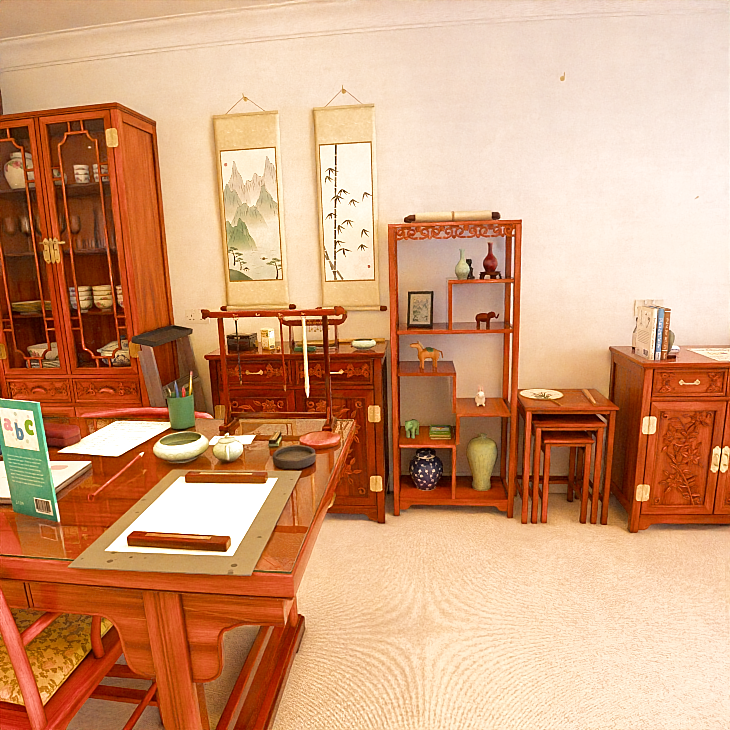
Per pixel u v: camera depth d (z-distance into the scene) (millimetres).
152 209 2758
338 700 1593
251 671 1421
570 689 1594
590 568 2220
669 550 2320
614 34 2442
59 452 1502
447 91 2585
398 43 2564
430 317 2639
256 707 1437
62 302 2633
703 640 1760
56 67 2778
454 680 1655
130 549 958
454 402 2587
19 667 972
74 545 992
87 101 2799
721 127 2470
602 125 2534
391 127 2652
